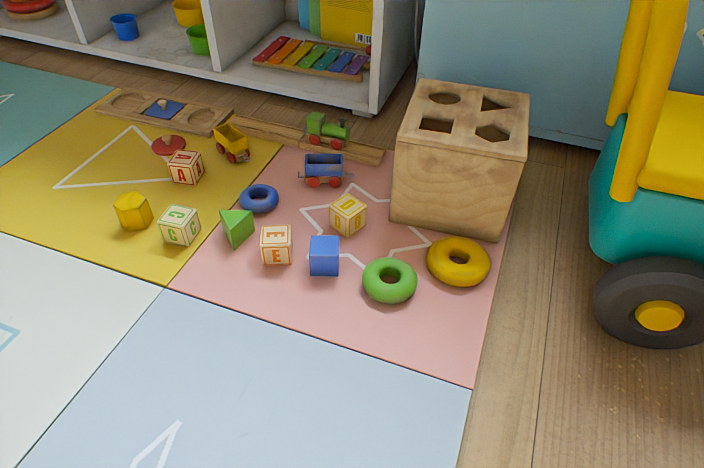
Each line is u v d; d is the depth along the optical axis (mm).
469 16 754
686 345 551
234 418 508
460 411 518
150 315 597
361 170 808
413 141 616
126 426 501
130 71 1051
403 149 628
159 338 575
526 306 627
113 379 537
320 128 817
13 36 1109
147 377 539
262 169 807
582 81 759
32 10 1125
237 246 677
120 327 584
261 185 742
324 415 512
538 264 678
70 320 590
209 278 640
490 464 488
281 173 799
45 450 482
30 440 489
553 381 553
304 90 930
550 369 564
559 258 687
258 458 480
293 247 682
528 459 492
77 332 579
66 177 782
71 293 619
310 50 1020
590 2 685
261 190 744
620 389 548
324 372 547
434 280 644
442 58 813
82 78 1026
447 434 500
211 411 513
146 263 657
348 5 1017
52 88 979
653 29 407
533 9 716
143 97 952
